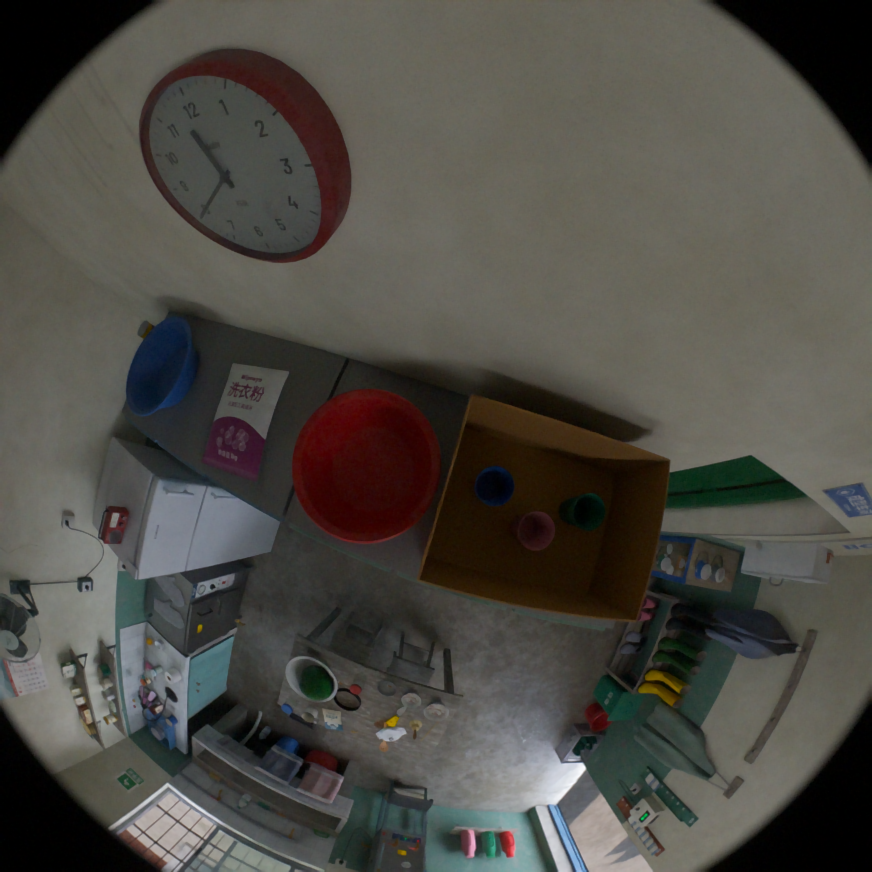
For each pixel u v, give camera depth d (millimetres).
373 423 654
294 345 722
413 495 593
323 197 214
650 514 455
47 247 321
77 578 769
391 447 653
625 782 964
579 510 611
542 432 531
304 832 799
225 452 619
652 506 456
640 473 528
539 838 993
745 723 507
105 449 1015
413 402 680
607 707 1596
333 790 1220
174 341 707
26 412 459
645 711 1396
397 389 688
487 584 487
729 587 1239
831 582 458
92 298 696
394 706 1349
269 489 638
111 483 963
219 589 1706
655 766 872
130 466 984
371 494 631
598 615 394
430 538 423
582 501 590
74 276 542
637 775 934
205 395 697
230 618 1848
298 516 624
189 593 1383
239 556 1765
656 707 1277
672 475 1589
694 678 1172
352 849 757
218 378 707
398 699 1362
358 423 647
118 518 862
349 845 798
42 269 346
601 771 1272
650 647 1825
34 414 510
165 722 1056
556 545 599
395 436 659
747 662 815
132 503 943
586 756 1560
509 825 1265
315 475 591
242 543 1778
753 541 885
